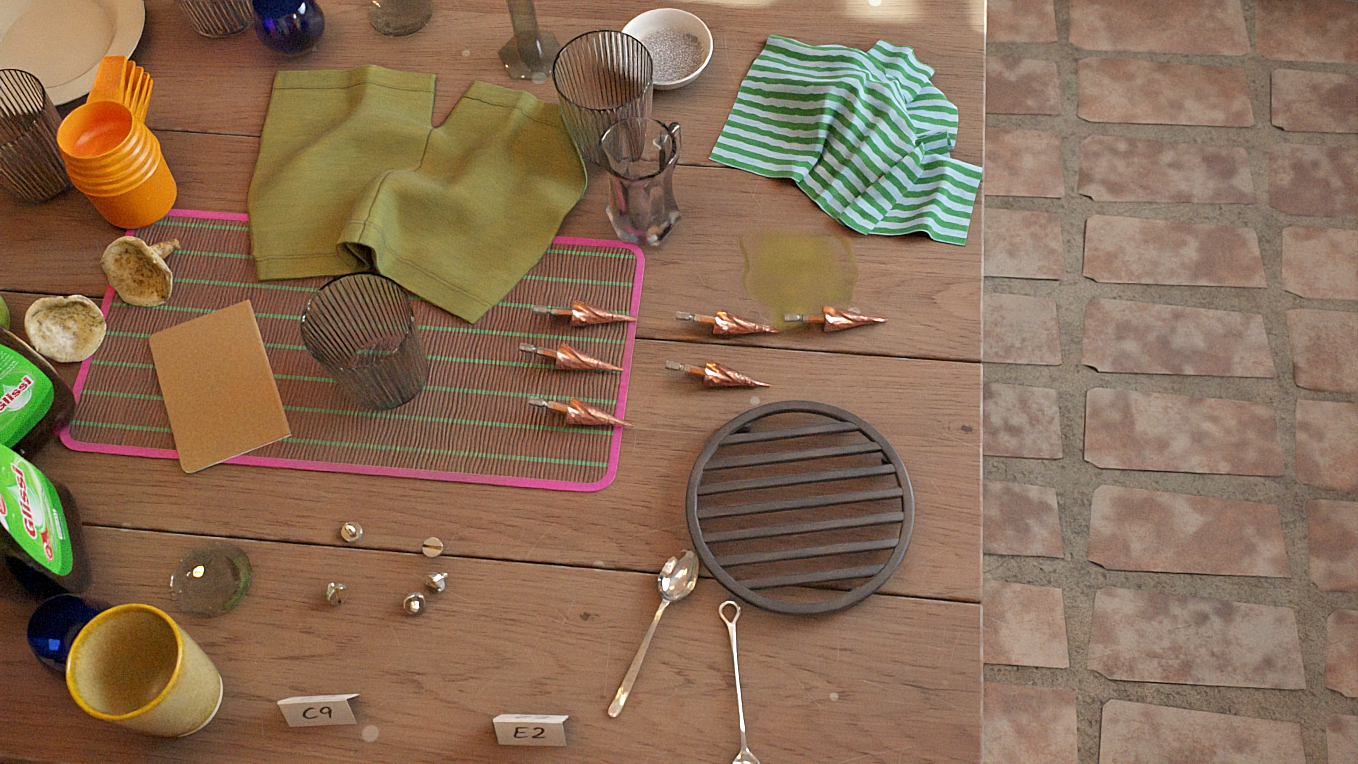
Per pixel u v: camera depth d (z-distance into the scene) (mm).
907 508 1029
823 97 1188
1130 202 2061
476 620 1023
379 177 1167
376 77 1253
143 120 1180
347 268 1163
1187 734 1697
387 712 995
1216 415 1892
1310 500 1832
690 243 1168
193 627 1031
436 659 1011
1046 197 2070
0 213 1215
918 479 1059
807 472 1066
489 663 1008
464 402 1105
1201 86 2149
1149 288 1992
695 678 995
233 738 992
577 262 1162
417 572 1043
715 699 988
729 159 1205
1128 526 1825
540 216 1176
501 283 1148
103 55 1283
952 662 992
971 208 1169
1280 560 1794
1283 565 1790
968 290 1134
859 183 1171
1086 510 1840
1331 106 2120
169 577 1051
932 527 1040
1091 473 1864
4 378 1031
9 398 1046
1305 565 1791
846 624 1009
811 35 1266
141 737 995
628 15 1287
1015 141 2119
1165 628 1759
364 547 1057
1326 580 1778
